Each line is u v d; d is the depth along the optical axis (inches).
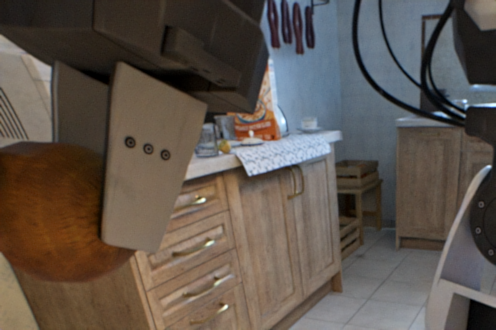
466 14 15.82
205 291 59.13
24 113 45.75
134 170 6.19
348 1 126.82
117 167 6.02
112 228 6.23
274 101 72.99
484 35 15.58
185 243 57.20
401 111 135.75
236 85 5.63
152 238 6.70
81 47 5.91
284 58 108.66
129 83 5.79
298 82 116.21
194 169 54.30
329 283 105.26
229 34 5.42
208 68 5.26
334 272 100.90
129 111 5.90
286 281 81.63
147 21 4.98
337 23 130.52
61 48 6.37
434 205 122.30
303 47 106.96
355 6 18.01
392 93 134.29
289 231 80.05
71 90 7.10
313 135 81.22
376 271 118.80
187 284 58.62
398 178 122.39
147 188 6.41
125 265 50.01
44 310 59.85
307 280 89.16
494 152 17.59
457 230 20.52
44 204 5.99
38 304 59.71
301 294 87.65
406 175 121.22
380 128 140.21
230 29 5.41
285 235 79.51
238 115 73.59
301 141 75.85
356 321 93.26
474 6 15.10
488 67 16.69
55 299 57.78
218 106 6.83
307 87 120.74
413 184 121.79
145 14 4.96
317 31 120.92
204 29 5.19
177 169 6.64
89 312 56.39
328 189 92.37
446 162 116.36
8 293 58.33
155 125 6.20
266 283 75.56
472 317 21.60
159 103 6.14
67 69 7.00
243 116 73.59
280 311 81.11
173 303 56.61
